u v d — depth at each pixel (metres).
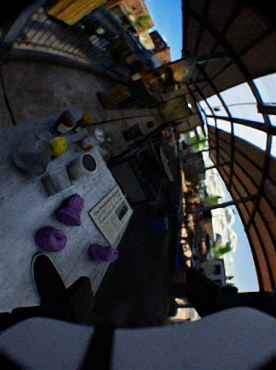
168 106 8.278
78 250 0.445
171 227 4.249
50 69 1.054
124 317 1.310
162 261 2.975
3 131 0.241
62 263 0.364
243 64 2.336
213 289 0.052
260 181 4.911
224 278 3.952
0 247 0.192
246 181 7.186
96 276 0.473
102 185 0.678
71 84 1.465
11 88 0.610
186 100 7.650
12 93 0.640
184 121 5.682
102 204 0.632
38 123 0.376
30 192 0.331
